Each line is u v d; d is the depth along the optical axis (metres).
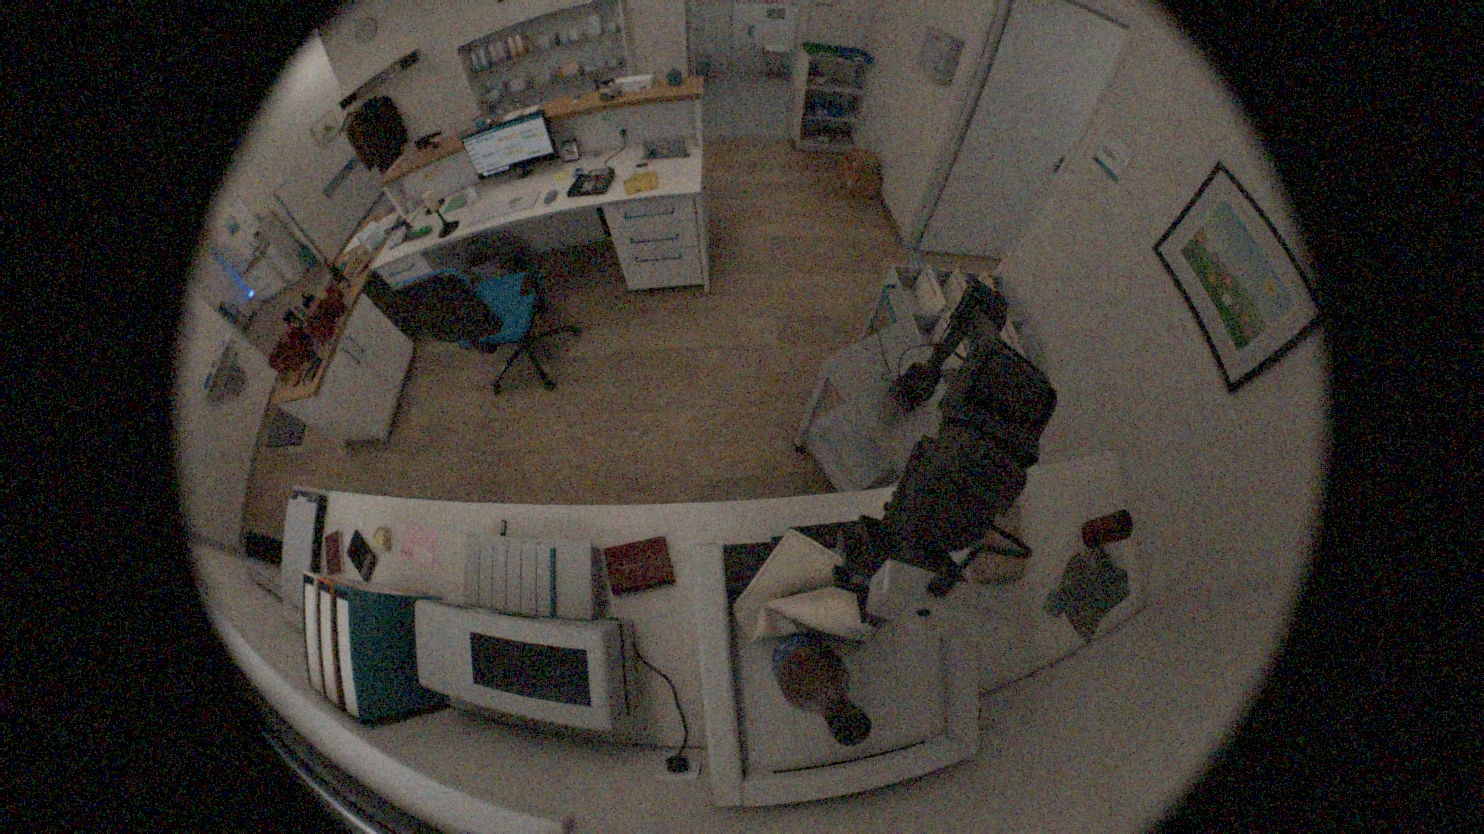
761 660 0.479
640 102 1.442
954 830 0.228
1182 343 0.606
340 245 2.665
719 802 0.349
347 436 1.603
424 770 0.255
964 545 0.205
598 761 0.501
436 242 1.475
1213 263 0.426
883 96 2.220
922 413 1.081
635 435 1.848
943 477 0.208
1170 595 0.587
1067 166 0.904
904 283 1.508
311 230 2.080
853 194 2.721
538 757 0.463
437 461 1.734
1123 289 0.813
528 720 0.591
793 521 0.822
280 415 1.760
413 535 0.746
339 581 0.437
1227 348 0.433
